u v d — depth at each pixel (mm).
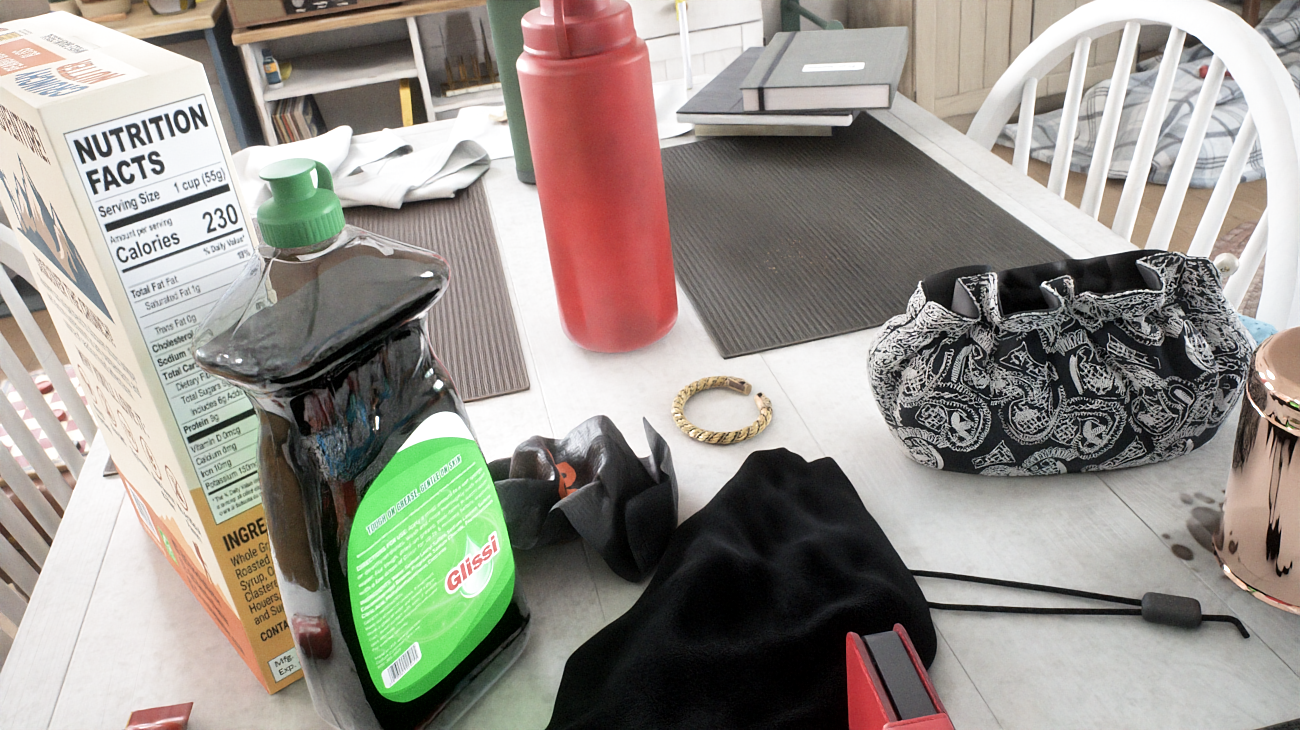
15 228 588
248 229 474
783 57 1203
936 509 628
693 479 678
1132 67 3224
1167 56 950
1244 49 858
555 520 589
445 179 1165
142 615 626
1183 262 615
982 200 980
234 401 495
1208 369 611
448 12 3170
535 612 592
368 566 463
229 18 3054
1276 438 504
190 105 442
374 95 3198
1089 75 3196
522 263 980
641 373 794
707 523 580
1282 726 475
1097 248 881
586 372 804
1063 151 1088
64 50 488
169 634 610
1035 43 1101
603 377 795
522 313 896
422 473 479
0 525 1458
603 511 597
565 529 596
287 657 558
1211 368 611
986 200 979
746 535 585
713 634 524
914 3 2952
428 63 3224
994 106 1156
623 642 541
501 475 654
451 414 488
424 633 502
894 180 1042
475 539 518
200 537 524
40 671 596
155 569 661
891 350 632
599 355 823
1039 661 524
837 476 624
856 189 1033
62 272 522
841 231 957
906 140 1128
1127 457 631
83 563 674
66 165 420
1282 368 506
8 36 531
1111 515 607
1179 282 623
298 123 2854
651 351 819
